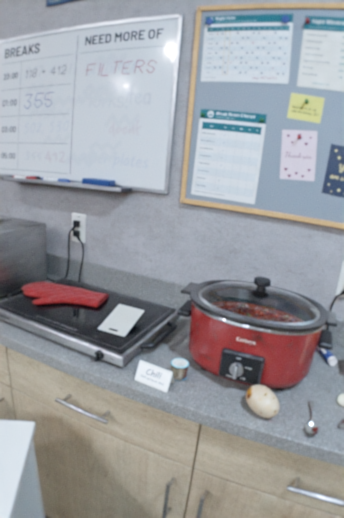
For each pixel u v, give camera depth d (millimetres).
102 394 898
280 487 747
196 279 1264
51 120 1344
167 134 1166
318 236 1059
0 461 726
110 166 1284
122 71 1173
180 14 1038
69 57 1244
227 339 821
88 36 1191
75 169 1350
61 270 1489
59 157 1368
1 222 1300
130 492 961
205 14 1012
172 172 1205
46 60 1288
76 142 1319
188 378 881
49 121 1349
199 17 1017
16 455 751
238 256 1181
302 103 971
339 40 881
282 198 1067
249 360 802
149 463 895
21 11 1295
